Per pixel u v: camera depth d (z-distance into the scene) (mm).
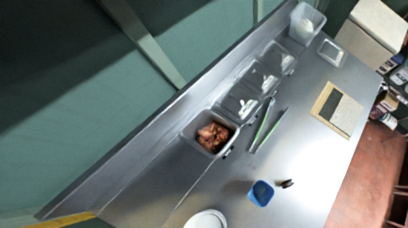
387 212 1449
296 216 364
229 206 331
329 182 412
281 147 401
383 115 1500
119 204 282
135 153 290
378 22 587
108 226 413
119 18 200
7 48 154
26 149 209
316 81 498
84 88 225
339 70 542
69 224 301
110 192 283
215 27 375
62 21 173
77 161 276
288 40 513
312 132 440
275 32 507
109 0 183
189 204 312
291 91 459
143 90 307
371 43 601
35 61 173
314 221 372
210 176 337
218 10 353
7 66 160
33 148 214
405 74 1025
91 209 270
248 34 397
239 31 466
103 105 260
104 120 275
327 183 410
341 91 513
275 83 446
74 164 274
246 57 448
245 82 419
